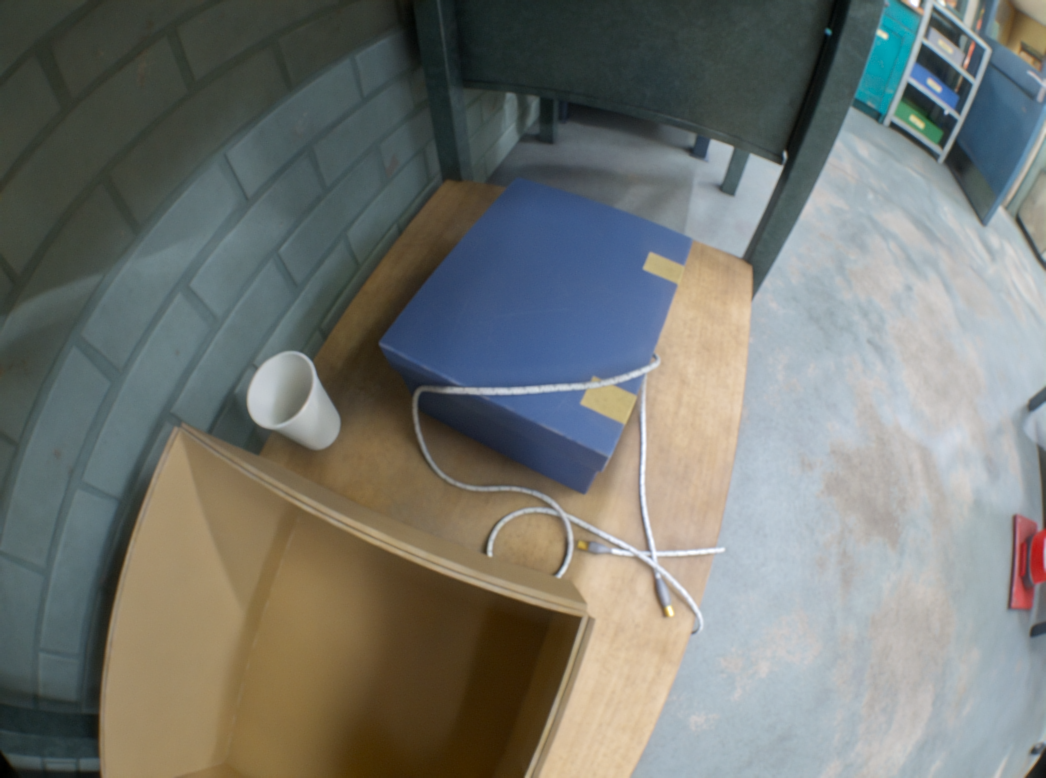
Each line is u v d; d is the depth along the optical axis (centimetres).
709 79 38.0
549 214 39.6
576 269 35.9
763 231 48.4
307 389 41.8
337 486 39.9
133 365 27.1
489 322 33.3
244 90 28.2
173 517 21.0
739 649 45.5
